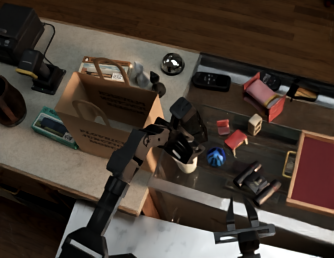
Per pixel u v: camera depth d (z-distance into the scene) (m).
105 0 3.067
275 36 2.757
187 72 1.615
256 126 1.408
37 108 1.629
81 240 1.008
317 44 2.694
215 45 2.781
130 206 1.420
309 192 1.324
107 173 1.480
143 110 1.409
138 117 1.469
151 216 1.595
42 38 1.776
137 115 1.458
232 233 1.109
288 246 1.541
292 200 1.297
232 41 2.779
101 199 1.033
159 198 1.519
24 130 1.594
